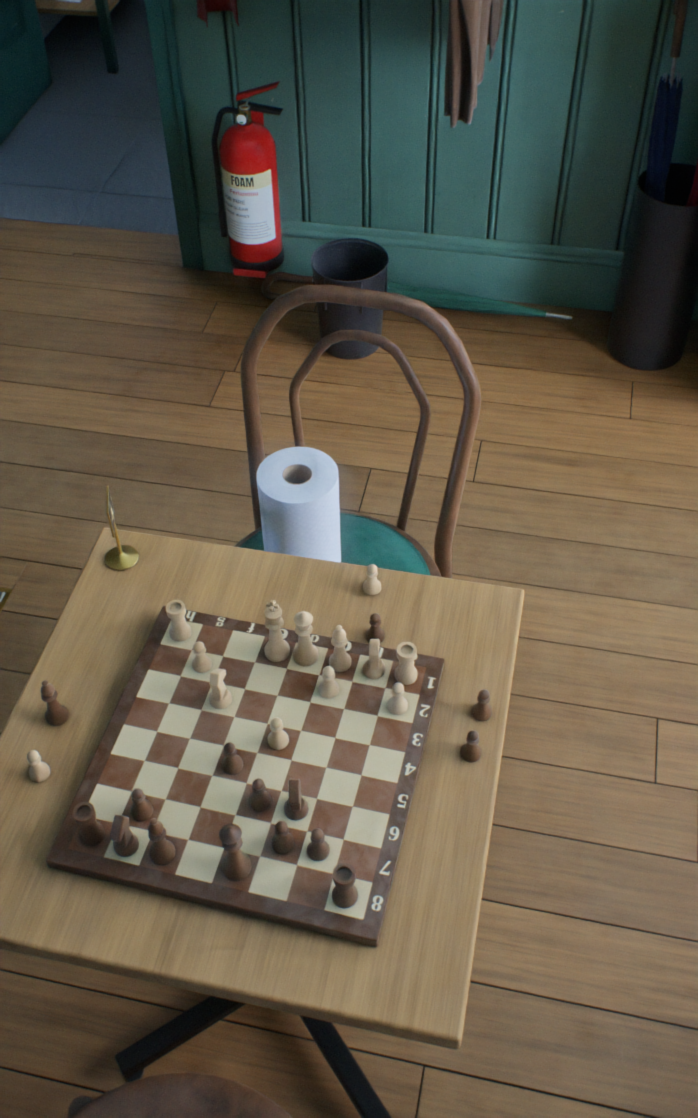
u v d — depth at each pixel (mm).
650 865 2014
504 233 3041
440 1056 1807
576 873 2009
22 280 3332
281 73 2853
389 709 1349
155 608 1495
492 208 2996
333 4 2697
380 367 2994
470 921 1189
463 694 1384
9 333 3156
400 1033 1128
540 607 2422
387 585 1507
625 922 1945
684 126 2721
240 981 1155
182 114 2969
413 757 1308
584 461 2722
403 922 1191
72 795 1309
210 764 1312
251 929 1192
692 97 2666
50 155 3830
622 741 2189
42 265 3381
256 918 1200
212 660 1414
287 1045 1827
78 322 3179
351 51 2771
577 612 2409
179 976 1162
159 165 3757
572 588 2455
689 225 2621
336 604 1488
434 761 1322
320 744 1325
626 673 2298
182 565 1545
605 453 2738
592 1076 1778
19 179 3729
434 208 3034
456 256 3105
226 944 1182
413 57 2747
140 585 1524
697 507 2605
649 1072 1779
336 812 1264
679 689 2266
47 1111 1774
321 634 1455
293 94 2887
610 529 2569
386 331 3099
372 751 1316
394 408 2880
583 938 1929
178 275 3318
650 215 2641
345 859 1225
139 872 1224
